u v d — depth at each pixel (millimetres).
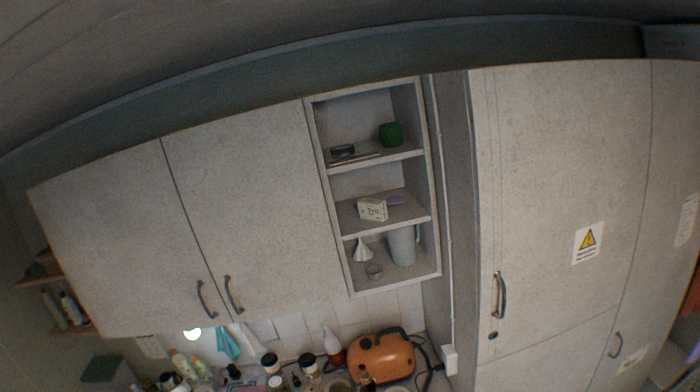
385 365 1189
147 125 1058
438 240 971
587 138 616
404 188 1211
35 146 1002
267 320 1397
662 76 579
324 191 878
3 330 850
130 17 369
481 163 609
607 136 621
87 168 752
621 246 749
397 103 1034
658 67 570
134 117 1040
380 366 1189
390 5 747
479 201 638
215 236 867
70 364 1204
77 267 851
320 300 977
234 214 851
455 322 974
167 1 369
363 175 1199
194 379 1420
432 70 1108
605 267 766
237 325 1393
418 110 831
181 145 770
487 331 777
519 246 691
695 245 837
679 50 868
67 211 784
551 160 624
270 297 955
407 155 880
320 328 1443
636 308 879
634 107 602
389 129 934
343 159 925
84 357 1328
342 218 1063
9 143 817
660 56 989
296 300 968
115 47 470
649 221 737
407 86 872
